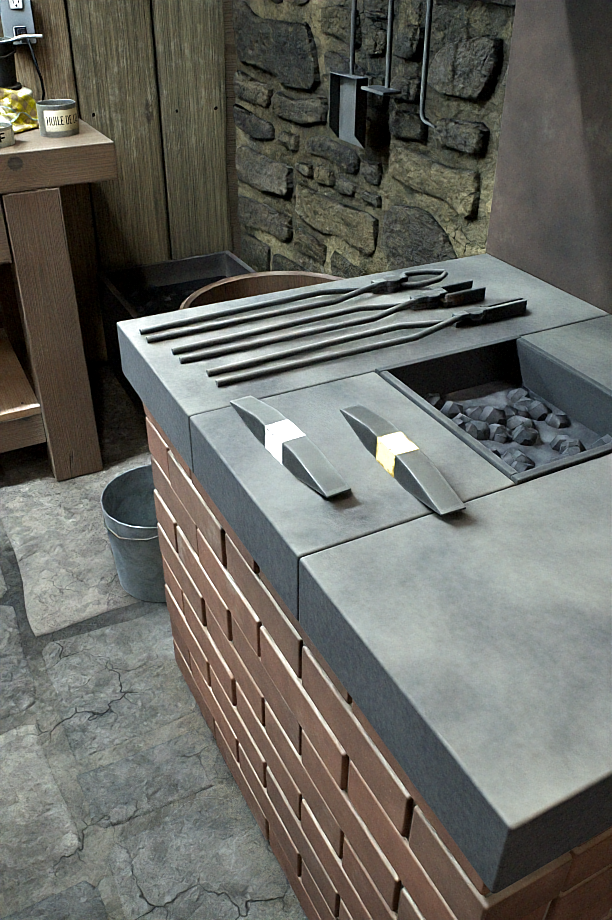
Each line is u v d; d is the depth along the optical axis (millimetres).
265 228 2533
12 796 1379
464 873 676
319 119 2059
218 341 1157
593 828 613
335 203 2109
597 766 578
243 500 881
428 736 615
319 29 1965
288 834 1171
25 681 1594
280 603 928
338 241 2160
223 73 2468
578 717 615
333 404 1020
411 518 825
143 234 2610
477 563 766
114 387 2622
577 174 1254
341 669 744
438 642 681
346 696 814
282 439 893
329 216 2149
